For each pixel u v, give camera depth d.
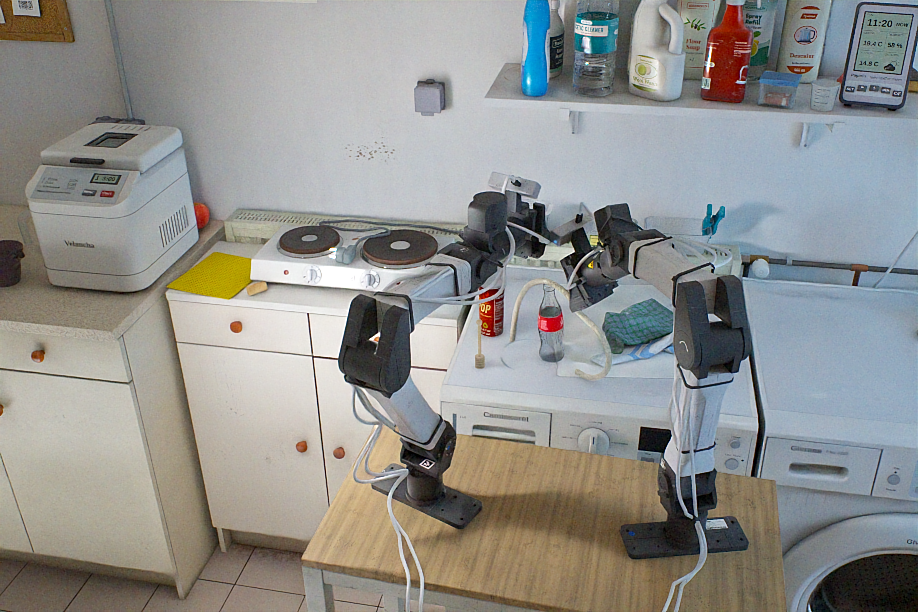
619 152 2.105
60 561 2.444
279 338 2.074
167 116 2.298
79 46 2.250
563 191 2.181
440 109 2.093
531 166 2.166
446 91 2.117
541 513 1.517
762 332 1.890
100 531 2.258
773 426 1.610
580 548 1.444
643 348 1.818
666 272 1.331
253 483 2.324
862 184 2.028
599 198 2.172
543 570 1.403
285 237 2.144
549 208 2.141
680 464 1.365
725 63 1.716
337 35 2.103
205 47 2.184
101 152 1.995
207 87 2.235
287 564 2.464
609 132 2.087
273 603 2.343
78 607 2.336
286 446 2.236
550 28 1.863
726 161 2.065
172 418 2.200
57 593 2.379
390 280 2.021
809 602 1.750
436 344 1.994
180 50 2.201
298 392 2.142
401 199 2.280
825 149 2.006
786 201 2.082
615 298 2.023
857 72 1.692
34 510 2.270
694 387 1.276
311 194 2.325
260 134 2.270
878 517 1.635
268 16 2.114
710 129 2.036
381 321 1.307
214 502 2.388
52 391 2.049
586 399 1.687
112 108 2.318
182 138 2.320
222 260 2.204
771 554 1.427
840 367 1.770
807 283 2.073
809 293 2.039
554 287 1.699
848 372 1.754
